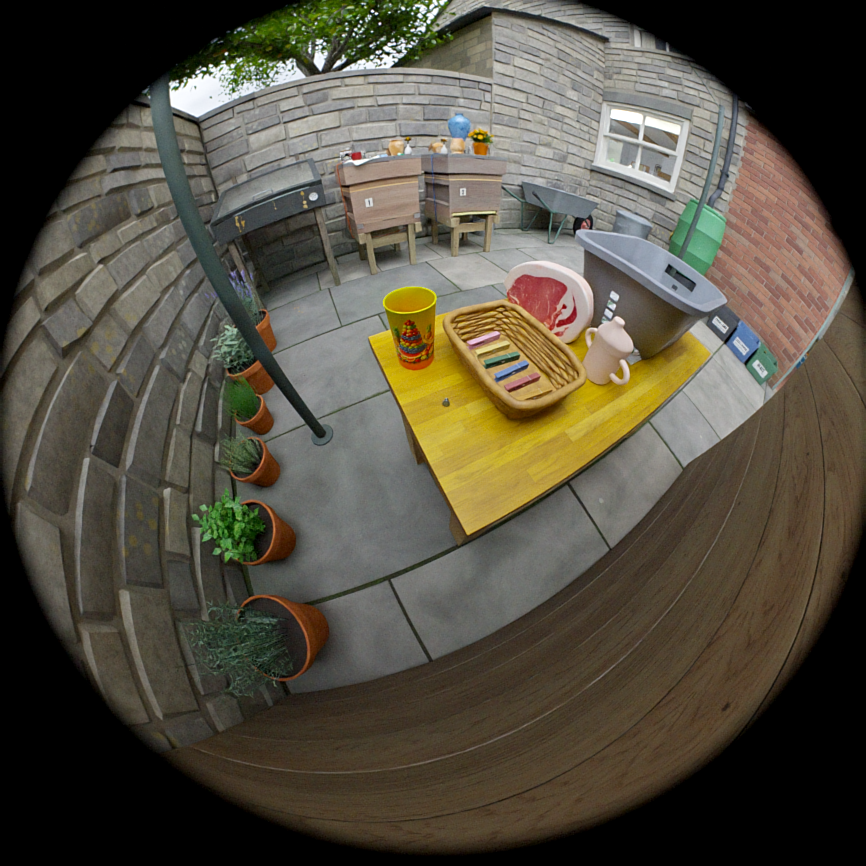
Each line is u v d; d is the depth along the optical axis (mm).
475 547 716
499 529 744
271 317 1471
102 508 198
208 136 527
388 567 685
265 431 942
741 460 351
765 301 888
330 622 577
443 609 613
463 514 304
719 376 1135
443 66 977
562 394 320
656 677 107
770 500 160
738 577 128
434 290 1522
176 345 642
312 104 755
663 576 294
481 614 600
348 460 886
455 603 623
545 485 320
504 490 319
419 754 133
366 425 967
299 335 1317
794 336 668
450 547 721
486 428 372
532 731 130
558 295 426
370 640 554
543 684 222
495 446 355
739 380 1127
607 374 388
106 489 227
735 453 413
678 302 269
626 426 367
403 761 119
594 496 783
